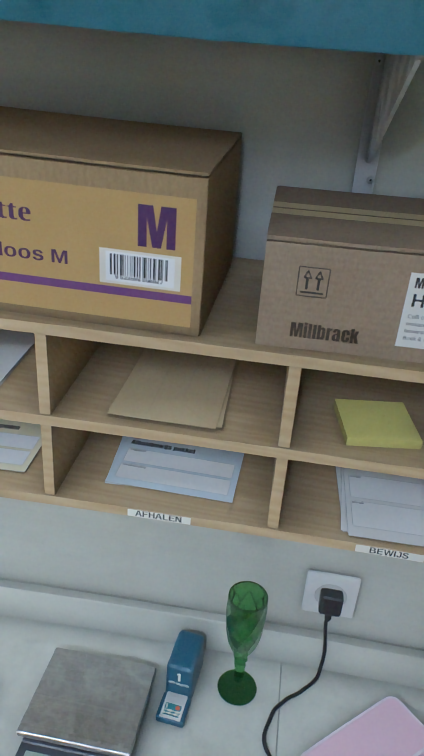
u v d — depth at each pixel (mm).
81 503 736
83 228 601
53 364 676
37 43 765
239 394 751
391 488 787
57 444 723
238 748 1022
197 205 574
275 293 602
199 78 756
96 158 577
